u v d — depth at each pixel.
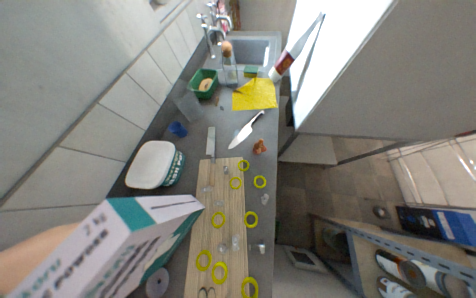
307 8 0.575
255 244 0.335
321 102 0.400
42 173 0.233
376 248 0.617
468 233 0.744
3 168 0.200
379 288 0.542
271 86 0.616
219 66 0.713
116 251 0.141
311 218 1.116
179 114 0.563
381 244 0.502
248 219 0.362
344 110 0.424
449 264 0.332
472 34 0.214
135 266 0.194
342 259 0.907
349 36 0.281
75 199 0.282
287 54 0.494
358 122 0.478
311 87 0.459
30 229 0.228
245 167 0.434
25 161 0.218
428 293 0.541
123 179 0.377
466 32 0.212
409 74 0.288
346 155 1.368
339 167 1.312
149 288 0.291
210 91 0.572
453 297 0.453
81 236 0.148
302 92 0.548
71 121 0.266
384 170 1.274
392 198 1.156
